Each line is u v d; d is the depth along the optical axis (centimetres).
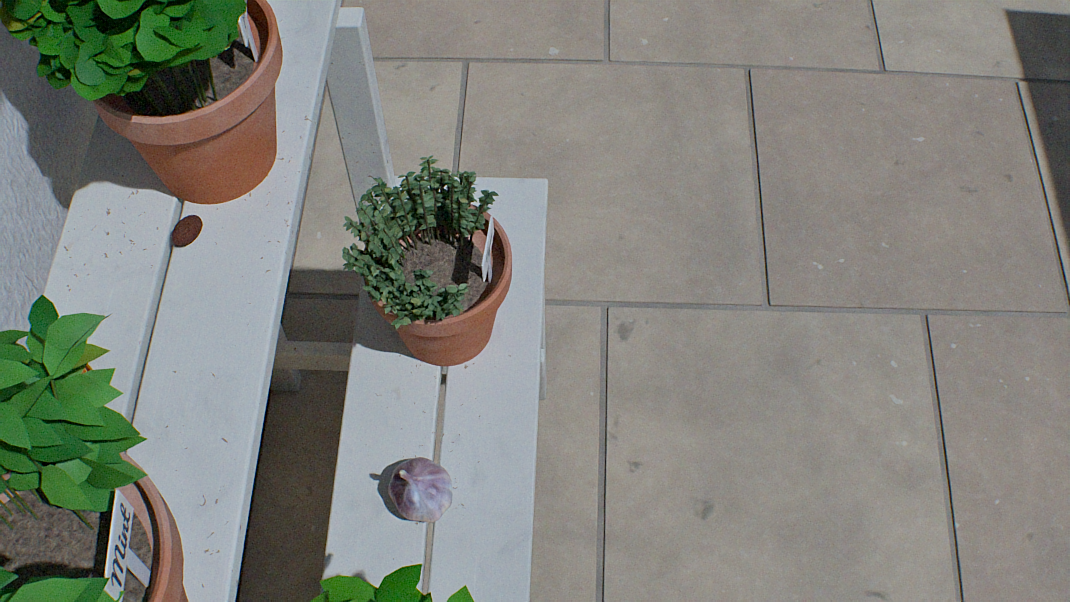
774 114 180.0
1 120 80.0
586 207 171.6
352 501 103.3
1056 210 169.0
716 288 163.6
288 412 155.2
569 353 158.8
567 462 150.3
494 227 104.6
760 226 169.4
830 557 142.2
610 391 155.6
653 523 145.6
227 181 83.8
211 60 80.4
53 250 89.8
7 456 55.2
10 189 82.0
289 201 86.1
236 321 80.7
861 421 152.0
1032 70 184.3
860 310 161.4
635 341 159.5
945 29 189.4
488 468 104.7
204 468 74.9
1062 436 149.4
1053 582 138.8
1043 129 177.5
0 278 80.9
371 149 112.5
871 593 139.5
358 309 114.0
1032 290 161.7
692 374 156.5
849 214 169.6
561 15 192.5
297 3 97.2
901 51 186.8
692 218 170.0
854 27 189.9
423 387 109.2
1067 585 138.5
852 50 187.1
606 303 163.2
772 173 173.9
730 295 162.9
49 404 53.9
